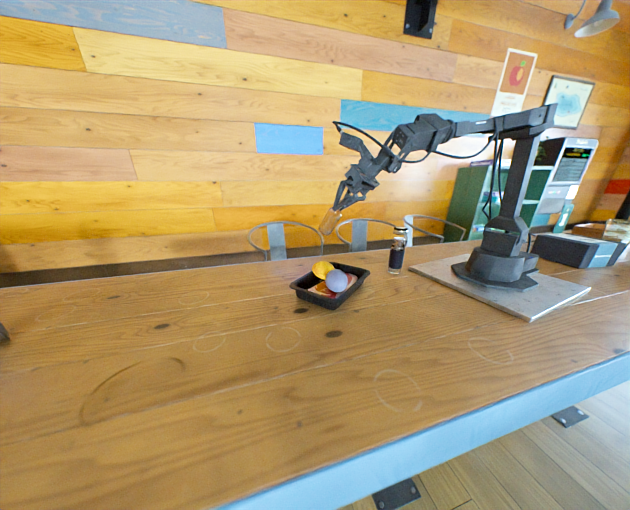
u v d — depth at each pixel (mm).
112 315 501
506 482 988
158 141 1563
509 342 409
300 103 1726
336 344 407
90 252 1699
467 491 960
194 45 1432
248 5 1435
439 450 292
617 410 1295
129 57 1369
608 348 392
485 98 2162
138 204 1670
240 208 1893
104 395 312
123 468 231
